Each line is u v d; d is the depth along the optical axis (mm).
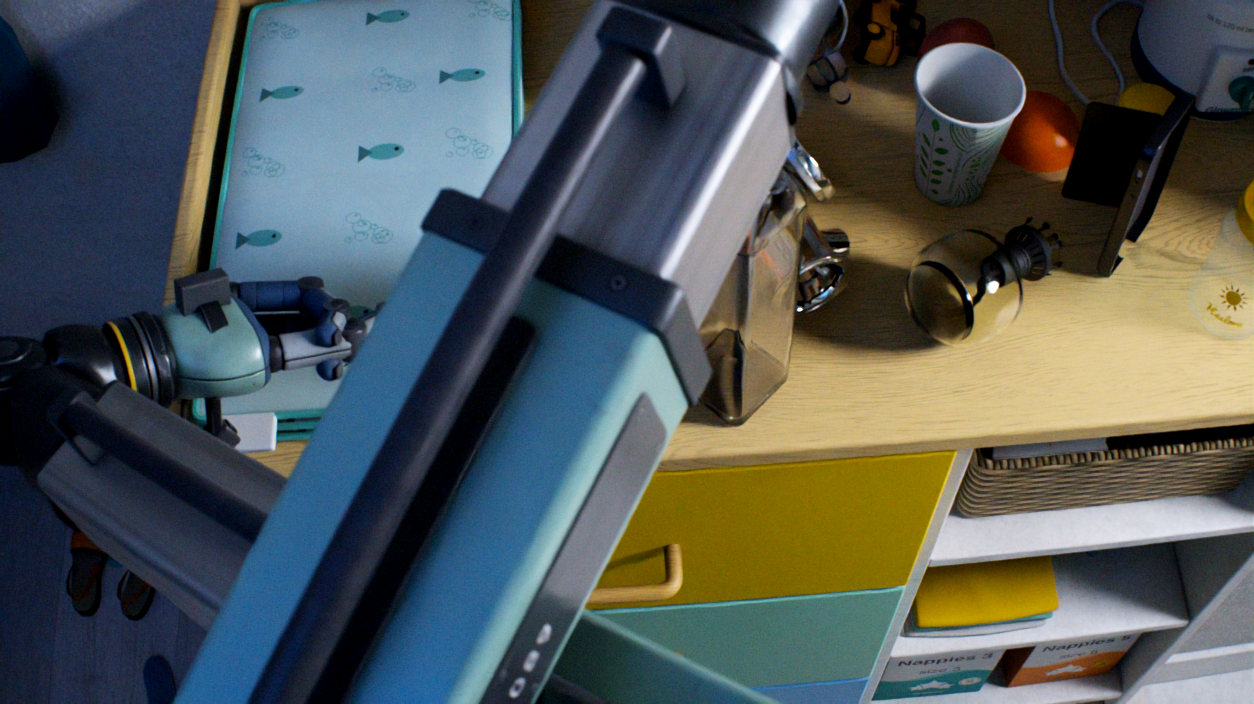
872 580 1140
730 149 437
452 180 988
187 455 626
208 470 616
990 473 1076
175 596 628
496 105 1024
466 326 390
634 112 444
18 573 1833
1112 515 1178
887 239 1002
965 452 985
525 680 435
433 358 390
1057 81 1078
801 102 475
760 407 934
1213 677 1695
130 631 1787
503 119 1019
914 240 1001
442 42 1059
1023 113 1021
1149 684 1700
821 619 1214
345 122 1020
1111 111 927
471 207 432
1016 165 1034
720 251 471
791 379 945
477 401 411
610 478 428
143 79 1222
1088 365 942
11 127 1190
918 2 1127
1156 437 1190
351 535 377
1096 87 1075
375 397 420
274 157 1007
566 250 423
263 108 1033
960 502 1168
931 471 966
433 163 999
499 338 416
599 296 417
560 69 454
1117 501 1172
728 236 473
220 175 1040
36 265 1458
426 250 433
